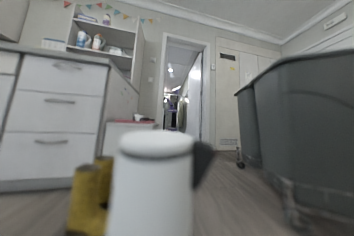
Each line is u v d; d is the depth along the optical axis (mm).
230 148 1316
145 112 1138
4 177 395
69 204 395
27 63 454
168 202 166
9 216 338
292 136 376
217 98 1363
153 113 1156
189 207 213
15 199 406
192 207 410
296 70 387
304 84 373
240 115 794
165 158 171
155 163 165
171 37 1311
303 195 346
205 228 331
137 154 168
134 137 213
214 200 454
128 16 1226
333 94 341
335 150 329
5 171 398
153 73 1212
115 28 917
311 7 1238
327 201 323
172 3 1270
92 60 493
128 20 1223
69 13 1089
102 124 505
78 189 300
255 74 1560
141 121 563
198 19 1422
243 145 744
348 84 331
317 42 1324
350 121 324
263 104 513
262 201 462
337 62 346
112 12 1192
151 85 1189
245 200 463
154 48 1252
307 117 364
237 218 372
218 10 1322
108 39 1049
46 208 374
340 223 373
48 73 466
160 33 1294
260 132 545
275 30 1557
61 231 302
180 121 2997
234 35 1561
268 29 1547
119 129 519
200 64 1517
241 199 468
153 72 1213
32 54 460
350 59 336
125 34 976
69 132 457
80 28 930
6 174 397
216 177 649
